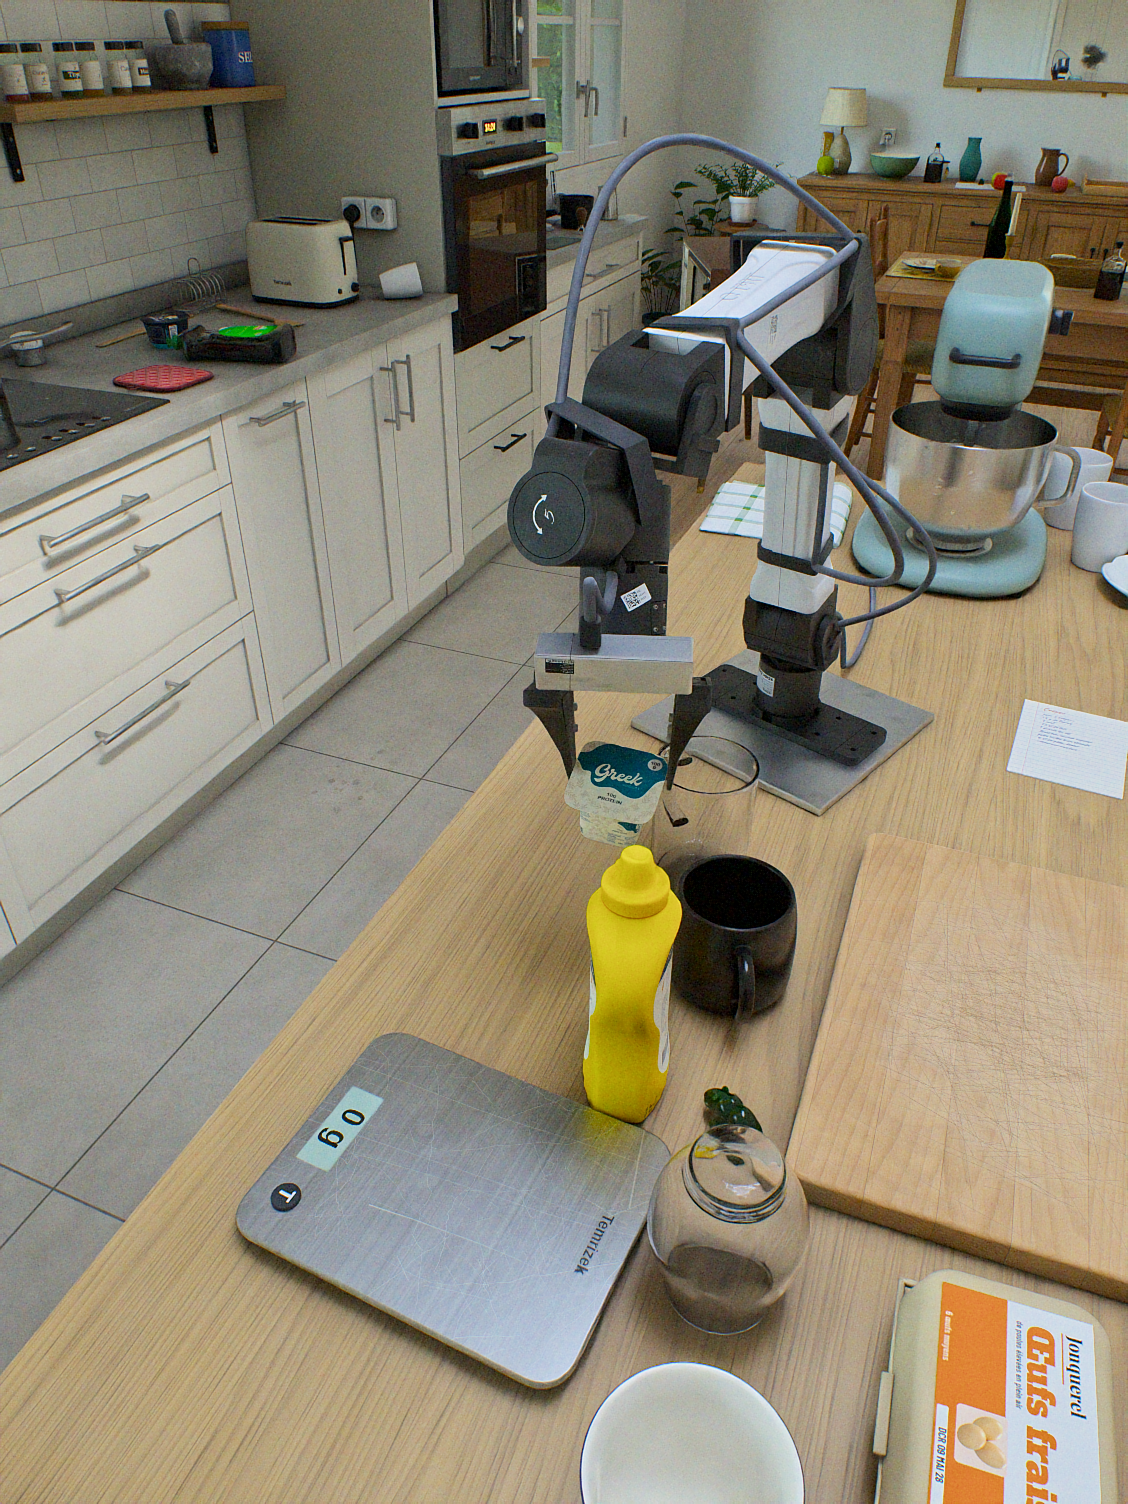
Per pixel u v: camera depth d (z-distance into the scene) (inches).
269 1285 23.85
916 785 39.88
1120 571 54.37
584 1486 17.39
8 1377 22.09
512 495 24.30
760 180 216.40
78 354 91.80
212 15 103.96
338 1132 26.38
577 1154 25.93
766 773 39.84
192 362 89.49
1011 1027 29.08
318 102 107.53
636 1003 24.78
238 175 112.50
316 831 94.94
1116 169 210.86
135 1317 23.20
